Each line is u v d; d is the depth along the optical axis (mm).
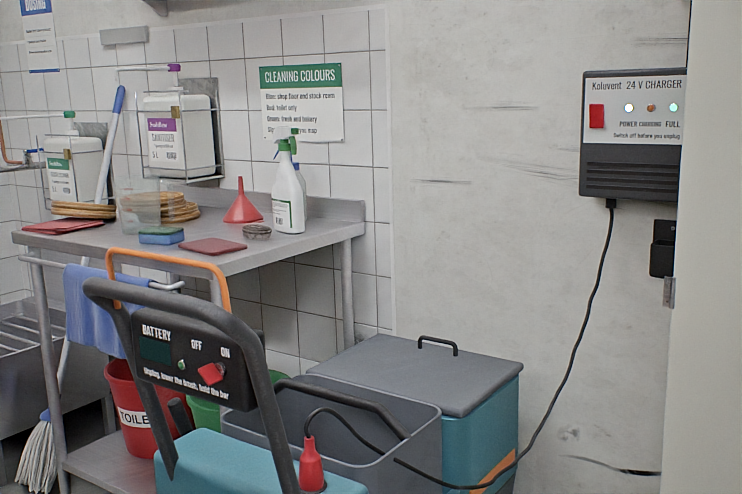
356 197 1998
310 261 2143
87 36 2539
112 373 2206
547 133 1648
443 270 1881
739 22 1000
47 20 2652
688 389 1137
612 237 1609
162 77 2358
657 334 1594
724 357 1097
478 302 1840
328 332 2157
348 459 1637
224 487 1240
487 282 1813
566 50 1587
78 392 2610
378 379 1628
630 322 1623
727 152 1040
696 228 1084
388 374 1654
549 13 1592
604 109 1480
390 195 1930
